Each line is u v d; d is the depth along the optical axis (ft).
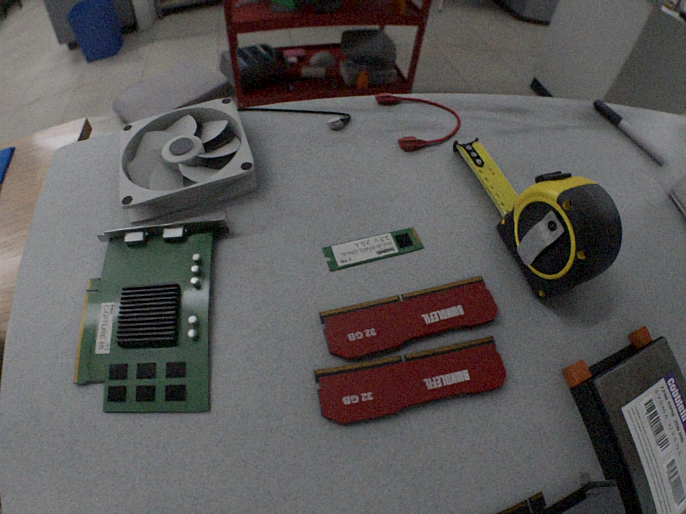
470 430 0.742
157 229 0.908
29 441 0.649
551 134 1.298
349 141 1.172
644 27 3.439
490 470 0.698
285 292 0.888
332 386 0.760
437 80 6.079
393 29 7.113
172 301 0.810
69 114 5.295
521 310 0.896
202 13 7.366
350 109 1.264
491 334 0.859
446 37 7.134
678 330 0.884
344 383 0.765
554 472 0.691
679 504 0.544
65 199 1.006
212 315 0.847
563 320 0.887
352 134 1.191
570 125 1.353
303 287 0.898
